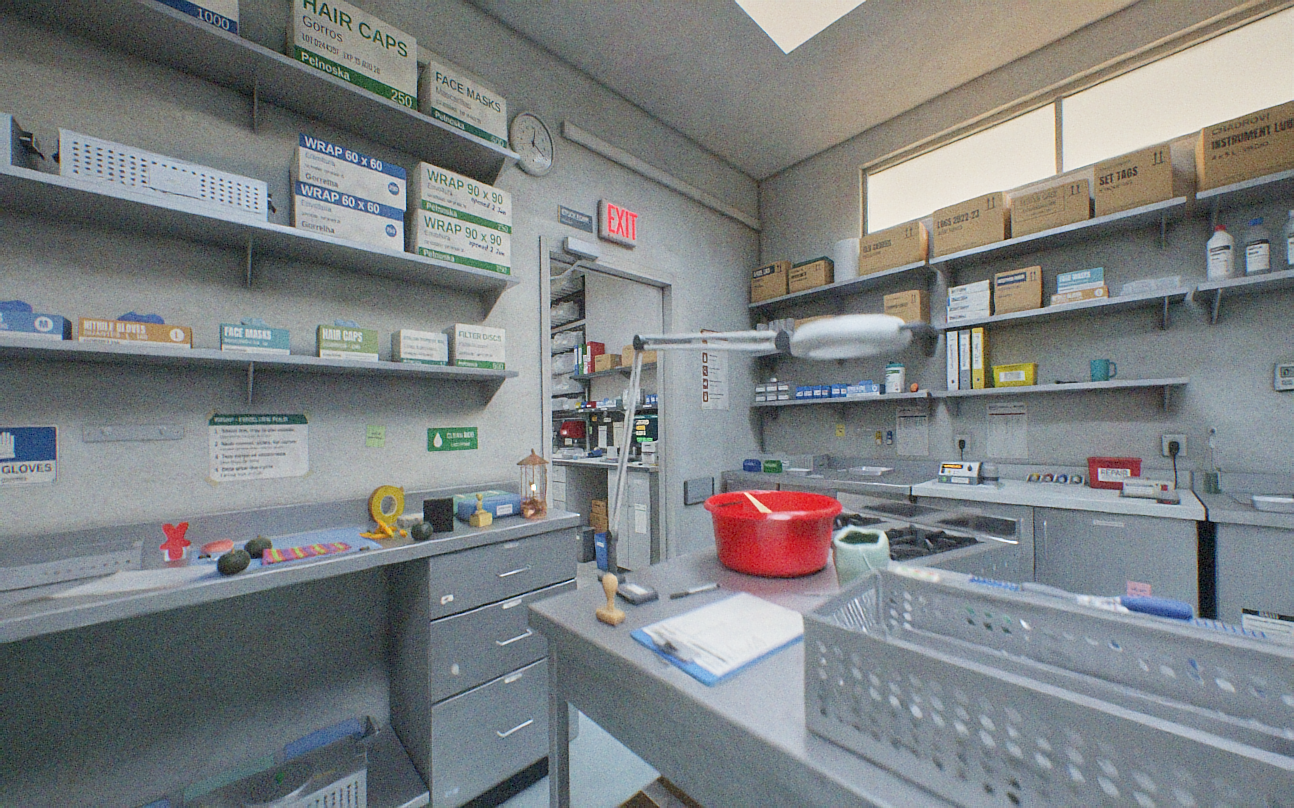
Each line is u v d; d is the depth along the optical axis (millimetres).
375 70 1871
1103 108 2710
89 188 1341
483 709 1829
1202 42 2433
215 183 1540
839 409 3716
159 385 1643
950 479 2722
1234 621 1890
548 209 2758
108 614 1151
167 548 1497
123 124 1592
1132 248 2559
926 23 2641
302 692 1913
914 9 2548
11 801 1415
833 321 678
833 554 990
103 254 1557
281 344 1732
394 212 1905
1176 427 2445
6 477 1415
